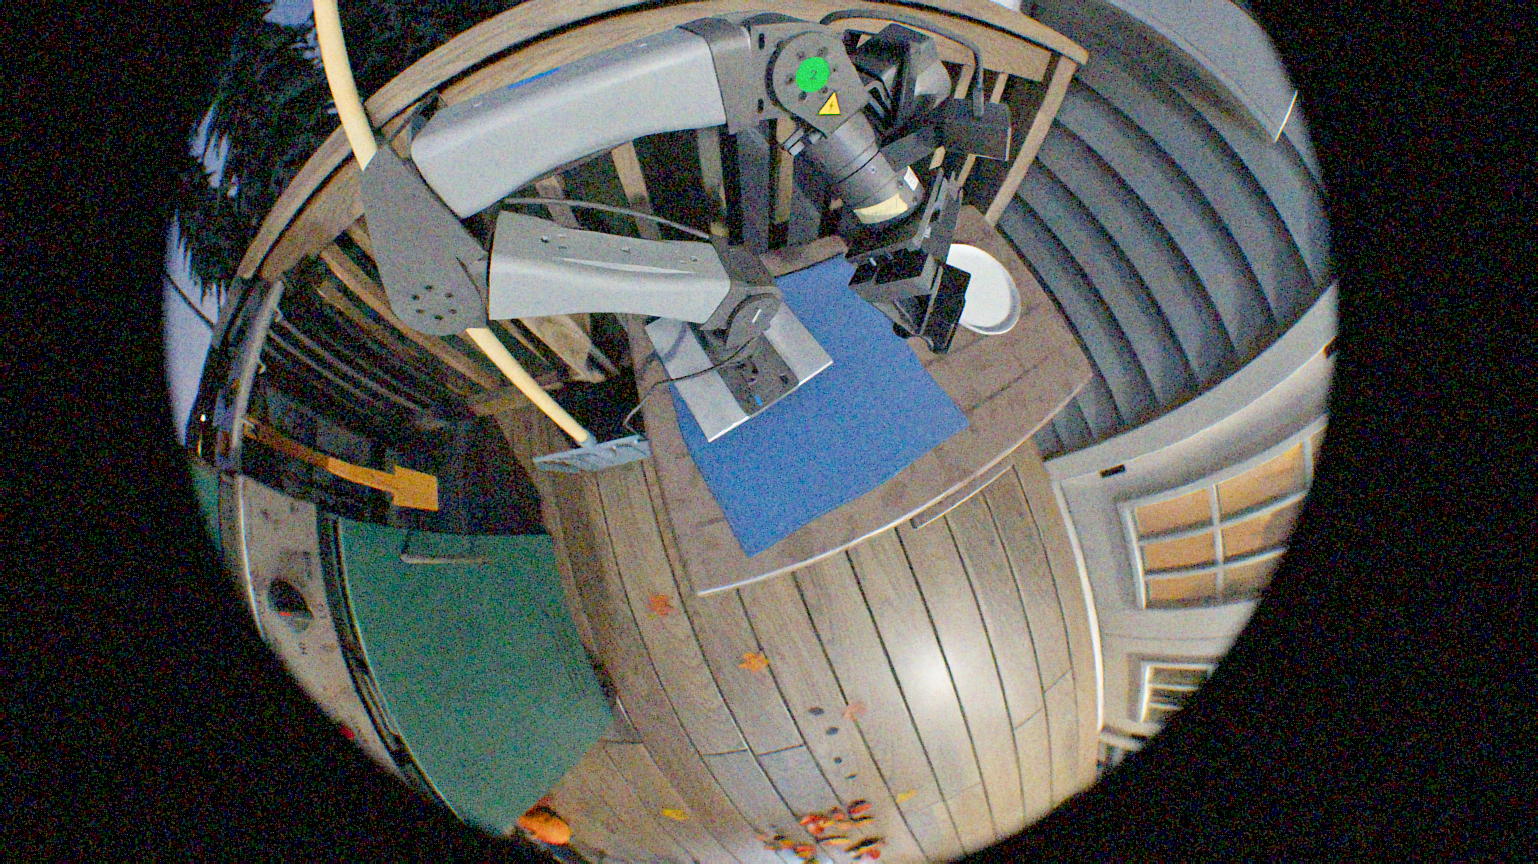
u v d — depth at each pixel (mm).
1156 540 267
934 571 639
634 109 131
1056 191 574
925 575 637
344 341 395
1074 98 413
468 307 157
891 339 436
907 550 685
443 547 303
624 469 836
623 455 779
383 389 576
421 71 158
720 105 148
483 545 399
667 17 262
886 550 692
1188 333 271
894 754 279
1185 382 278
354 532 149
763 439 374
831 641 561
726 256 295
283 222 123
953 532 692
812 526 317
